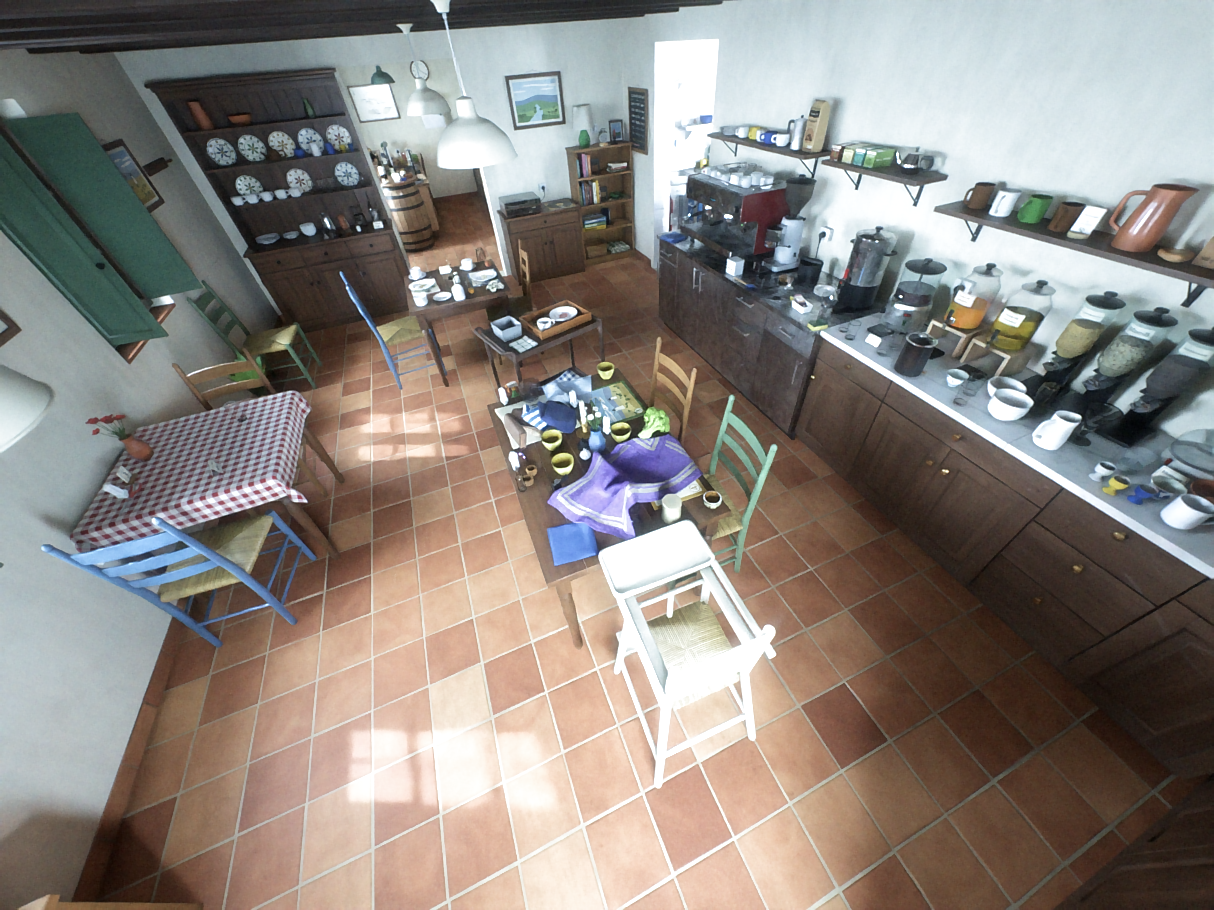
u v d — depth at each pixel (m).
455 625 2.285
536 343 2.911
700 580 1.592
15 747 1.519
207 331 3.498
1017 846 1.565
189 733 1.985
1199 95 1.464
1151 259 1.554
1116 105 1.637
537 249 5.233
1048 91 1.793
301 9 1.640
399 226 6.279
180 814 1.770
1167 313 1.583
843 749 1.802
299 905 1.560
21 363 1.970
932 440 2.118
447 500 2.923
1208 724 1.492
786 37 2.827
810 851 1.586
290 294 4.535
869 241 2.413
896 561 2.408
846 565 2.408
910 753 1.780
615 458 2.019
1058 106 1.779
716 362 3.663
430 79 7.497
